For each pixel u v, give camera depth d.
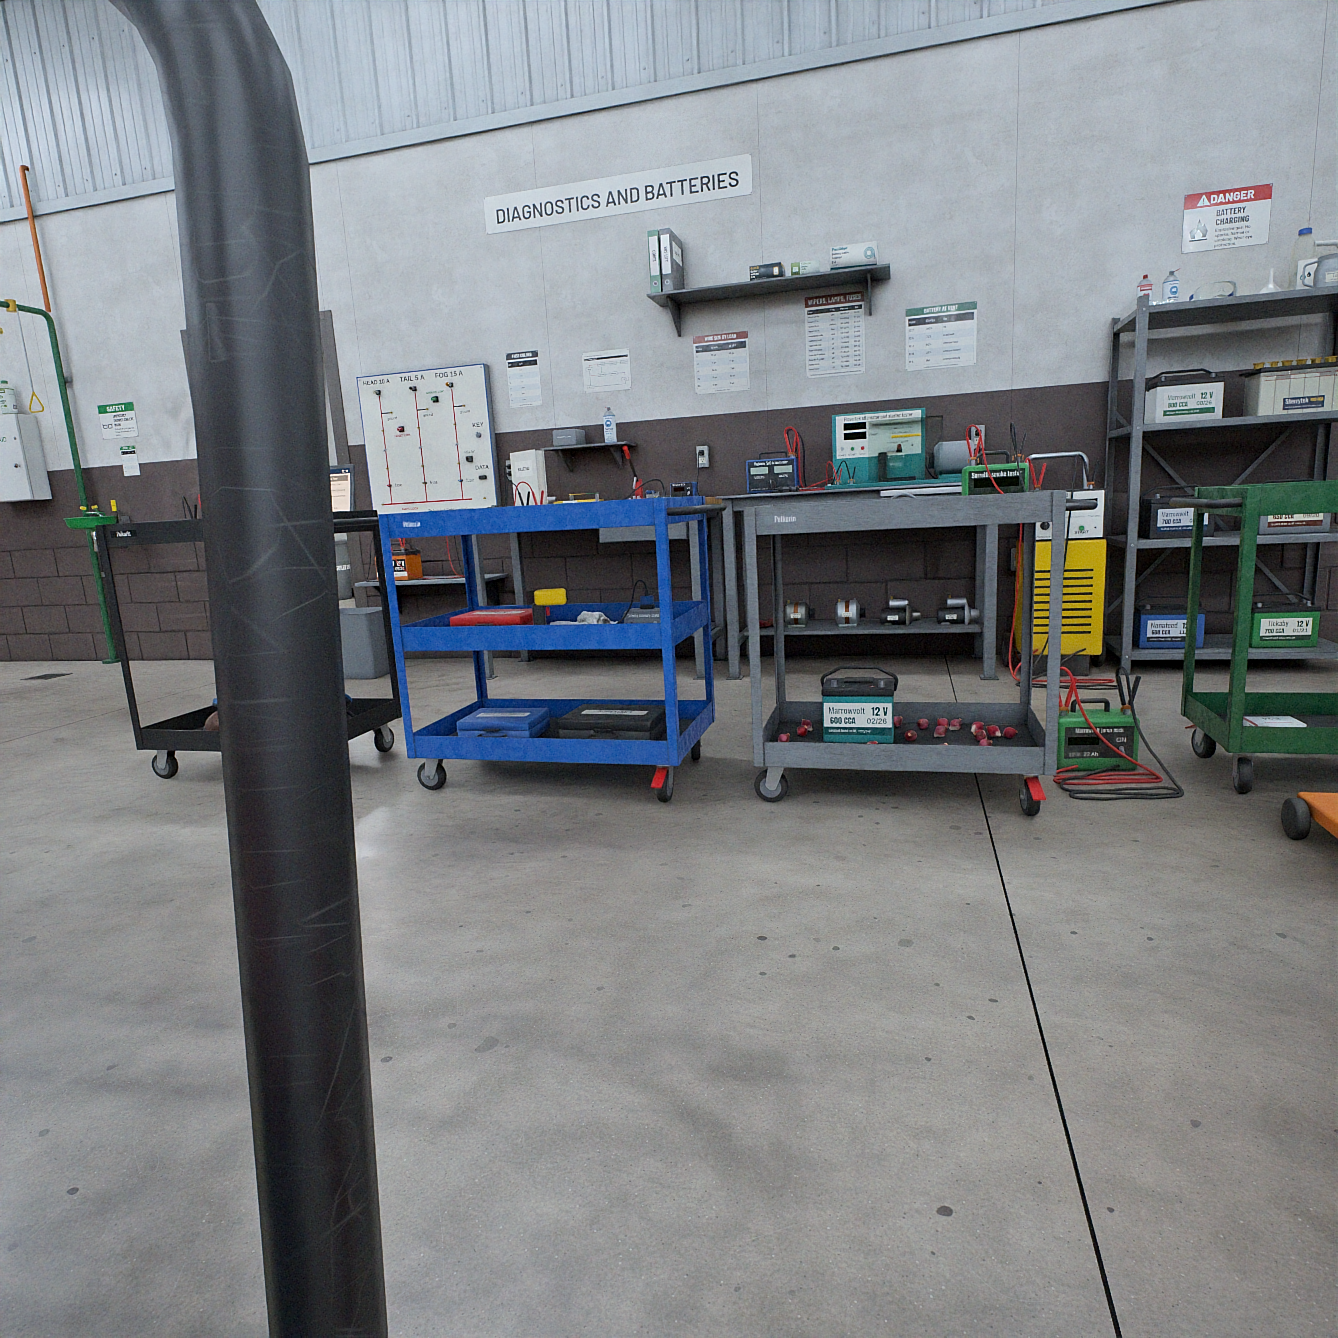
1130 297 4.002
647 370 4.658
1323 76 3.654
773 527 2.285
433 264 4.851
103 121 5.210
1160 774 2.555
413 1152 1.208
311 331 0.152
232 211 0.141
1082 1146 1.149
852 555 4.571
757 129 4.271
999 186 4.049
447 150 4.698
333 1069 0.159
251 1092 0.161
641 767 2.912
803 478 4.559
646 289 4.572
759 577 4.726
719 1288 0.973
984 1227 1.033
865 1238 1.027
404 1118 1.277
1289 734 2.278
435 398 4.921
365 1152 0.166
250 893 0.153
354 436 5.202
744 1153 1.171
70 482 5.835
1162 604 3.967
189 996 1.645
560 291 4.694
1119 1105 1.220
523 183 4.627
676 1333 0.923
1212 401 3.650
